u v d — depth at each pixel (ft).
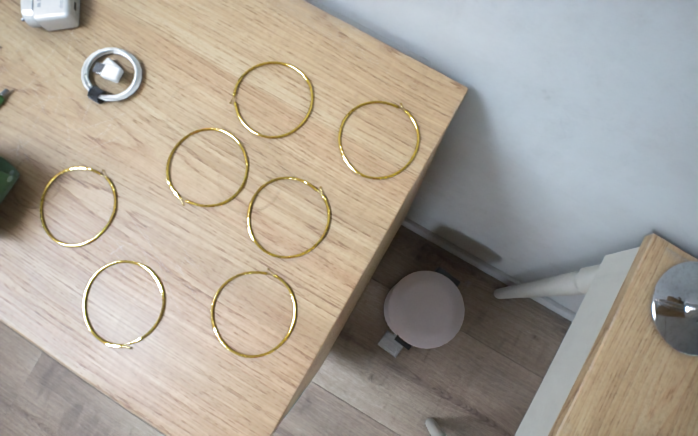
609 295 2.121
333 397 4.279
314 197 1.650
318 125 1.687
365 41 1.731
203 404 1.555
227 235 1.634
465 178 2.665
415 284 3.538
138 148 1.682
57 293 1.612
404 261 4.446
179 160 1.674
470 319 4.365
